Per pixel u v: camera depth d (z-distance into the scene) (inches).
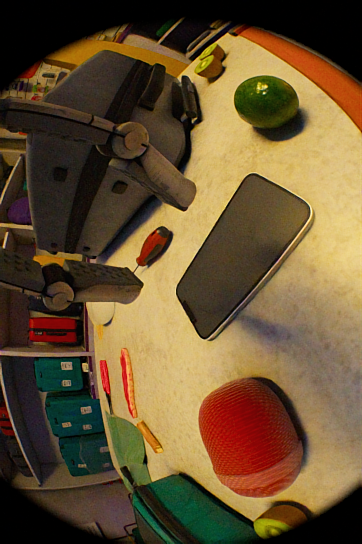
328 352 3.59
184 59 26.67
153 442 9.26
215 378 6.50
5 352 39.84
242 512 3.83
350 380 2.96
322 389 3.50
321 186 3.83
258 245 5.17
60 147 5.79
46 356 48.82
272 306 5.05
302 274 4.38
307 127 3.81
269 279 5.19
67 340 56.40
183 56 25.97
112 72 5.82
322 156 3.65
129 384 12.35
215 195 7.19
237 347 5.89
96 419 56.48
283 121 3.90
